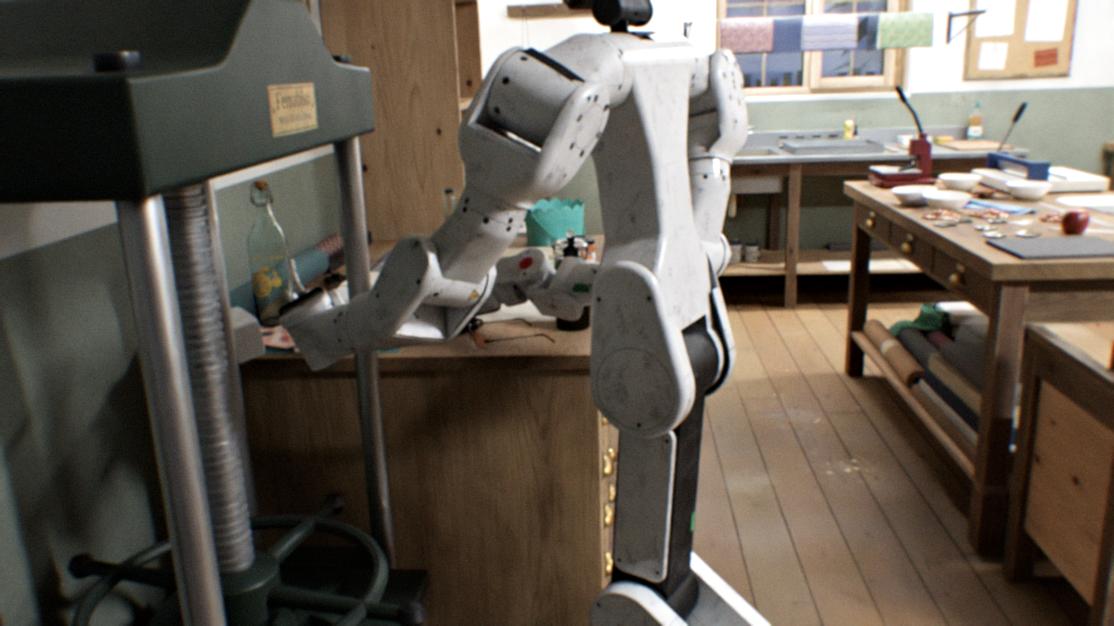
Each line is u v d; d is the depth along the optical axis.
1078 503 2.213
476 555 1.895
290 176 2.603
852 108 5.718
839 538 2.820
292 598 1.347
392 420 1.825
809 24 5.190
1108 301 2.506
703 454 3.451
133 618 1.742
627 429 1.361
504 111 1.144
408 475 1.856
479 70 3.411
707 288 1.440
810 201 5.892
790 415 3.793
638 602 1.448
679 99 1.353
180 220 1.208
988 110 5.665
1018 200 3.428
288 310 1.418
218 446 1.297
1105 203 3.293
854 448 3.456
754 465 3.343
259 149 1.070
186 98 0.892
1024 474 2.479
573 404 1.789
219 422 1.296
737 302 5.561
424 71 2.900
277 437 1.853
